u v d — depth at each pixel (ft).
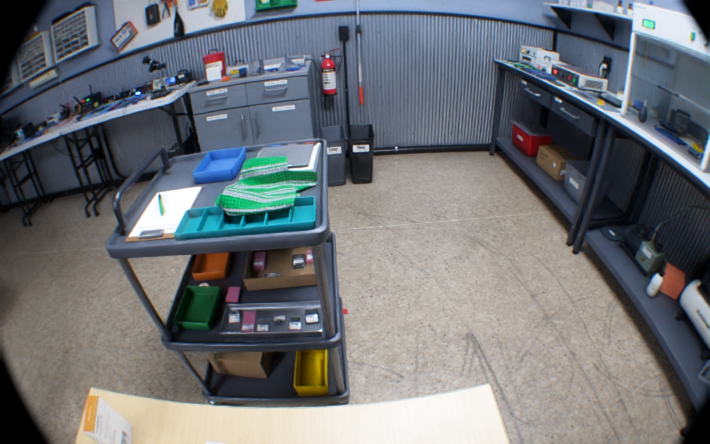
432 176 8.874
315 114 9.133
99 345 4.431
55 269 5.986
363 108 9.191
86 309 5.074
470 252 6.365
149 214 2.550
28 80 6.580
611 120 4.438
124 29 6.571
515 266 5.970
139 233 2.326
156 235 2.272
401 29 7.976
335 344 2.899
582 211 5.829
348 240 6.797
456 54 8.465
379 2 7.556
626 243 5.318
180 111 8.528
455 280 5.782
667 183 5.043
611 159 6.903
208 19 7.179
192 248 2.159
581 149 8.124
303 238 2.200
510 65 7.687
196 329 3.003
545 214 7.314
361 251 6.512
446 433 1.443
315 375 3.819
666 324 3.704
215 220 2.443
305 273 3.670
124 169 9.203
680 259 4.741
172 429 1.401
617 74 6.002
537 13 7.770
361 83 8.569
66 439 2.802
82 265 6.160
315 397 3.510
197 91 6.724
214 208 2.471
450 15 7.754
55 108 7.449
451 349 4.630
